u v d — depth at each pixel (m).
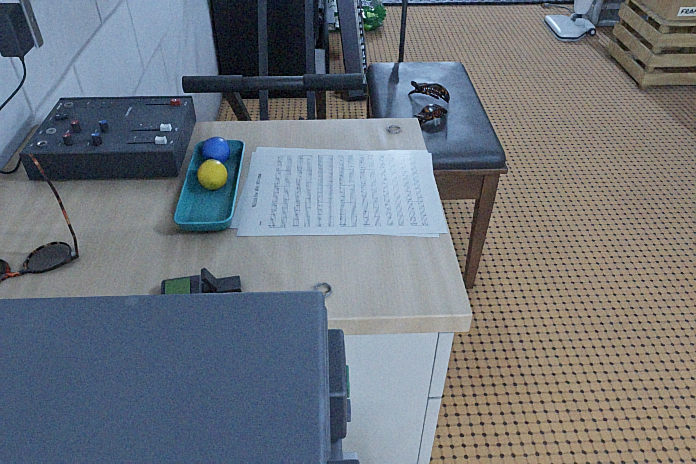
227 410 0.379
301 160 0.864
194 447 0.359
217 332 0.430
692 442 1.378
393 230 0.739
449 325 0.640
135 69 1.477
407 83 1.741
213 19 2.562
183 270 0.682
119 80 1.358
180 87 1.938
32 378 0.398
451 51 3.161
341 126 0.944
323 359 0.413
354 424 0.766
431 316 0.630
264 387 0.393
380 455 0.821
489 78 2.903
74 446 0.359
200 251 0.708
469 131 1.523
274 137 0.917
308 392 0.390
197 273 0.679
